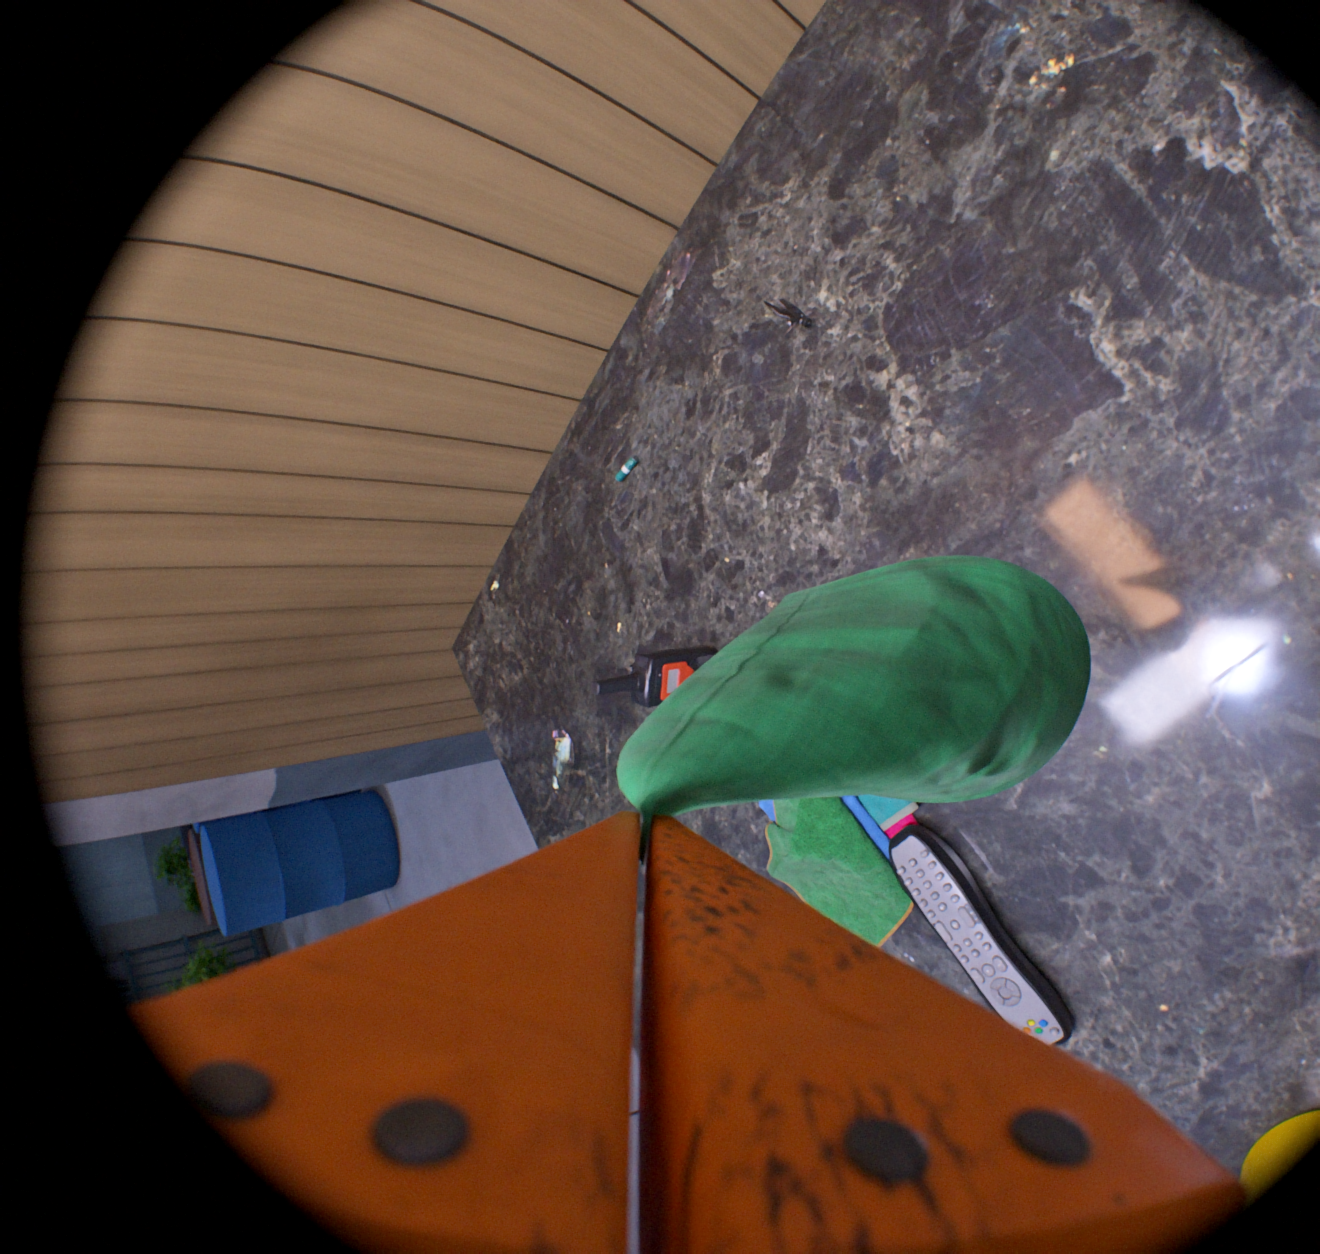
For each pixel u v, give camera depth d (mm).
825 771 145
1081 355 494
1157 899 480
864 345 615
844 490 639
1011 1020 528
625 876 78
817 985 51
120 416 654
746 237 697
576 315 922
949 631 196
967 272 547
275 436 808
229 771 1332
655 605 824
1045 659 222
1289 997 419
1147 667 479
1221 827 450
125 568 815
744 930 63
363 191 636
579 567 921
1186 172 431
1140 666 482
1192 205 432
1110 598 494
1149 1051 483
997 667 198
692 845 101
